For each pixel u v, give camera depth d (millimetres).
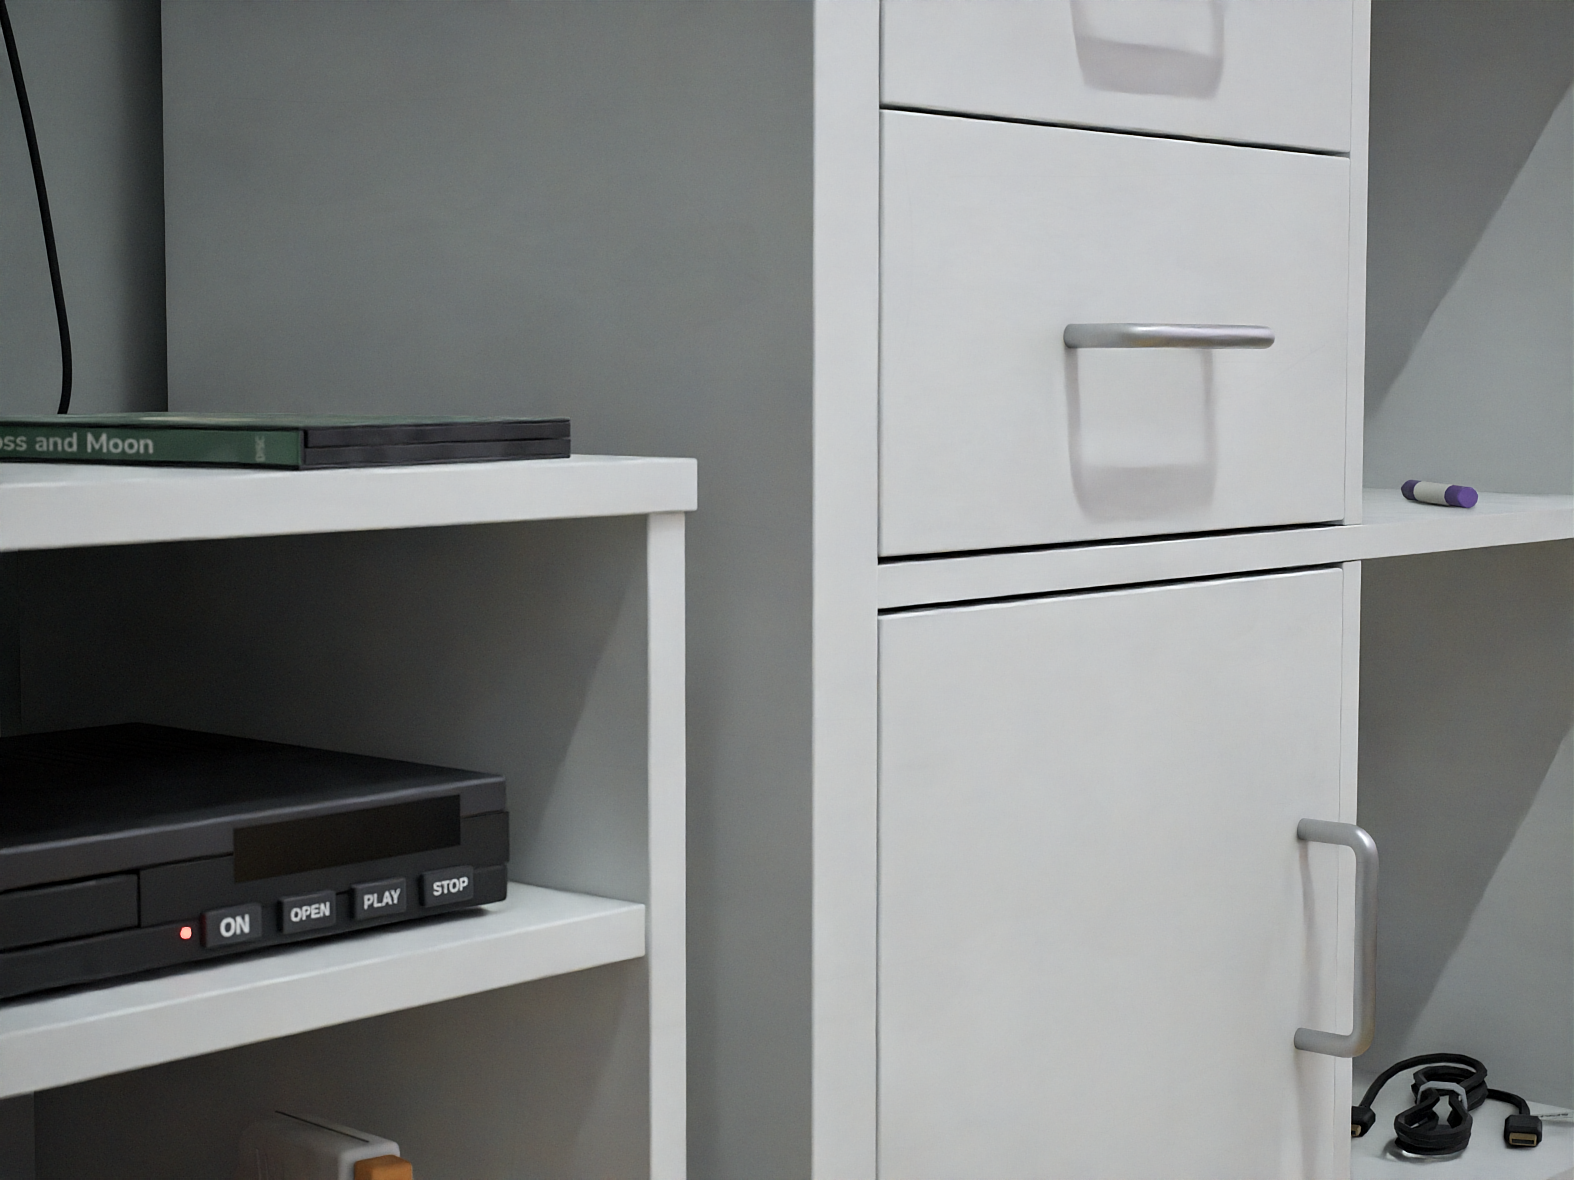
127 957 831
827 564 1011
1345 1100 1312
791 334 1006
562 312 1084
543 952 926
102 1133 1188
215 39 1218
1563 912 1603
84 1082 1195
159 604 1138
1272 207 1219
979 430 1074
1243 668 1223
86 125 1242
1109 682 1148
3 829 831
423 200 1134
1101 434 1134
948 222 1053
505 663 1001
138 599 1147
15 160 1216
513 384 1105
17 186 1218
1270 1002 1254
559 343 1086
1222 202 1190
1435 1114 1571
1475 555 1626
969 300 1065
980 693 1084
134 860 831
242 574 1100
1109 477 1140
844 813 1026
